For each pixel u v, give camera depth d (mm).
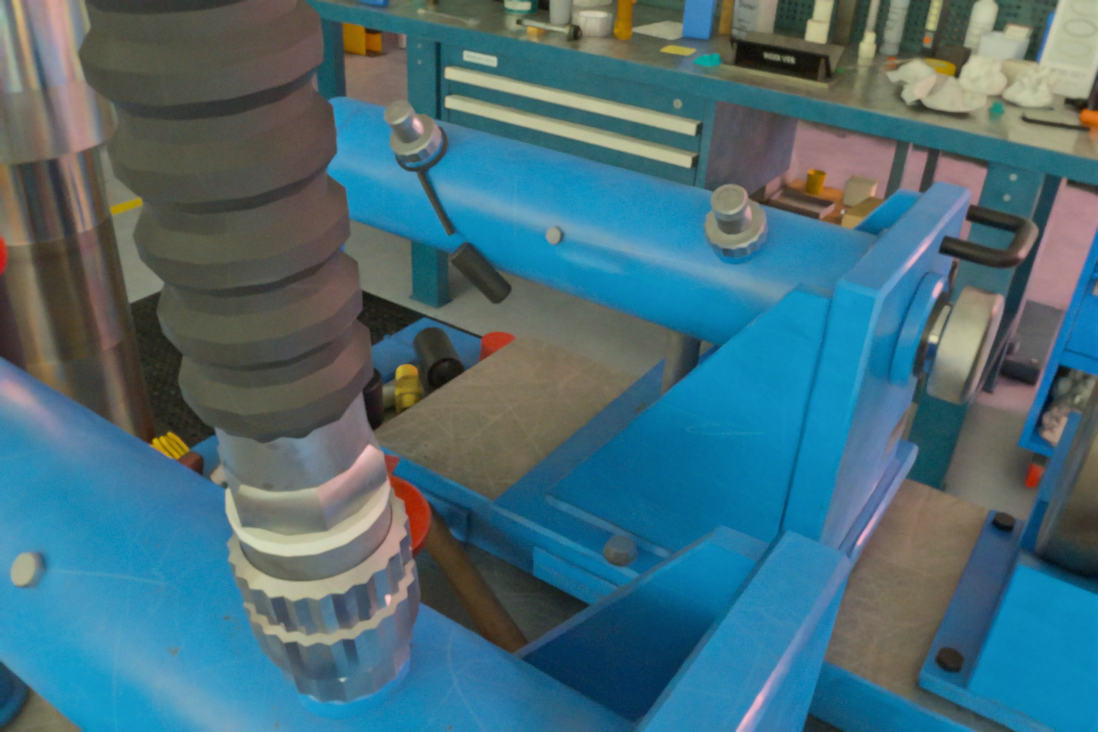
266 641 234
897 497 703
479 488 689
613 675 370
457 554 650
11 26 667
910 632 585
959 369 518
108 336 848
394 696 256
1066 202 4263
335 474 205
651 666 355
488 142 674
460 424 758
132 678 279
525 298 3142
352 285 187
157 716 272
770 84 2147
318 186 172
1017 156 1872
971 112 2037
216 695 266
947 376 524
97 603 292
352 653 230
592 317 3050
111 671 283
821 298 476
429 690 257
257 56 147
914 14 2526
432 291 3037
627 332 2975
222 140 154
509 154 659
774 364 508
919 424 2267
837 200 3378
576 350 2861
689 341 692
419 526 580
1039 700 508
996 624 504
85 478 328
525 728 249
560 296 3168
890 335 513
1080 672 487
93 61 147
